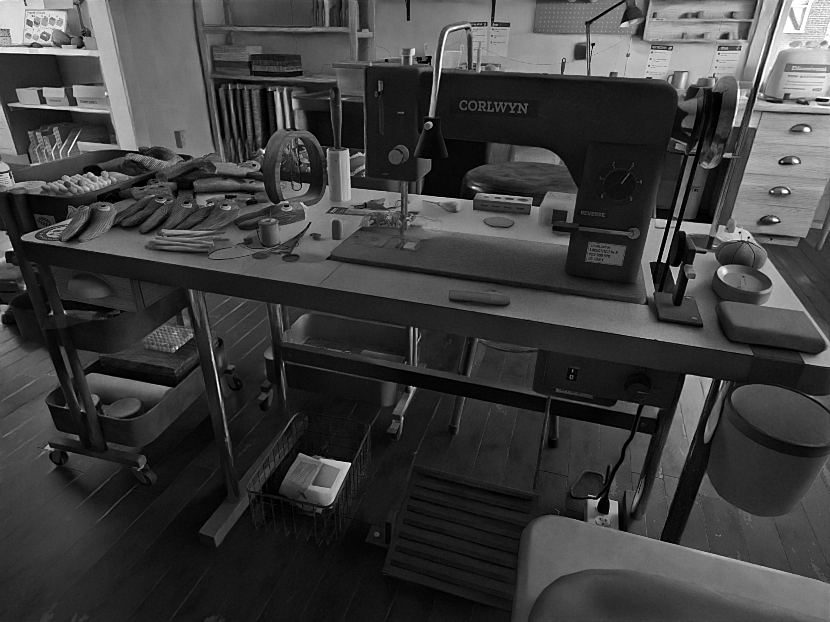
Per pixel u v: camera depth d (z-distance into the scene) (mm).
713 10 3133
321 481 1333
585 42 3408
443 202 1086
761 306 672
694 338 642
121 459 1355
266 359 1570
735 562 690
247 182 1181
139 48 3335
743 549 1245
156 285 971
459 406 1545
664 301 717
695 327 666
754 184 2933
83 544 1231
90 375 1488
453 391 1256
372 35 3719
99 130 4579
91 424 1326
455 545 1158
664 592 220
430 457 1498
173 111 3689
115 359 1498
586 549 703
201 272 808
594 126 687
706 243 909
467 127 736
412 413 1670
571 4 3322
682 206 705
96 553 1211
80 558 1199
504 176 1316
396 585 1152
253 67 3784
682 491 880
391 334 1761
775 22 769
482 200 1080
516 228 993
